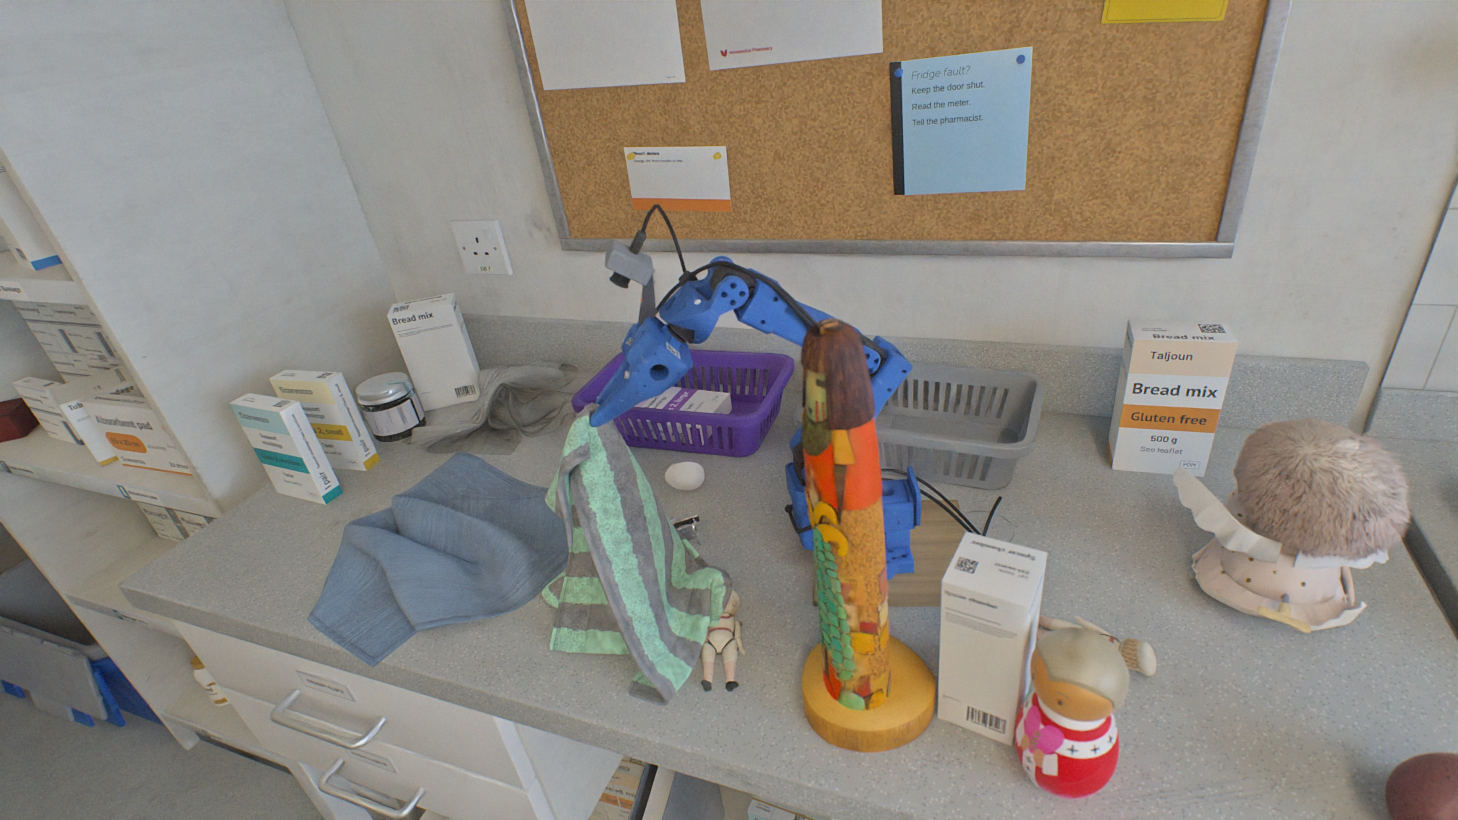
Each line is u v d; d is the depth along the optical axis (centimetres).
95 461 120.2
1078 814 49.7
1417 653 57.6
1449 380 77.2
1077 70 74.6
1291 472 54.8
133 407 107.6
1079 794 48.9
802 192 91.7
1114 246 81.3
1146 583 67.0
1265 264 78.5
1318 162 72.3
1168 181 76.8
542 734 74.2
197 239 98.0
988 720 54.5
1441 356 76.4
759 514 82.2
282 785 163.1
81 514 149.9
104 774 170.9
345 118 112.9
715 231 98.8
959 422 93.6
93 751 177.1
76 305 126.1
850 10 79.1
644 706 61.3
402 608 71.9
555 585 70.7
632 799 120.1
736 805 126.9
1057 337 90.6
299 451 89.5
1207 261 80.3
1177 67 71.6
